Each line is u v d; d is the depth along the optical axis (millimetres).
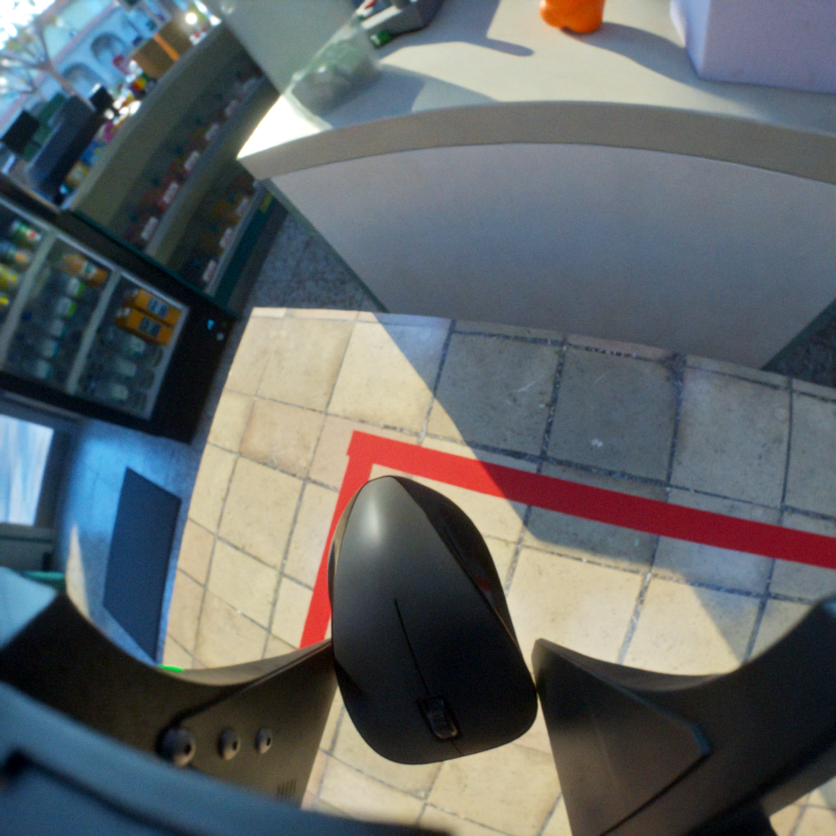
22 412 1718
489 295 498
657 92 170
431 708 96
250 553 373
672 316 391
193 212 1470
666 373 273
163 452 1599
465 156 274
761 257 242
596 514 269
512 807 219
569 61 203
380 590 105
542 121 217
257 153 313
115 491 1712
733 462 236
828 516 192
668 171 214
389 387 361
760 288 277
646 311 405
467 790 237
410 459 335
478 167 283
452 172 297
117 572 1560
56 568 1889
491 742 100
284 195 380
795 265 227
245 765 52
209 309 1437
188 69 1141
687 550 236
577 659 83
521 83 211
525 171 271
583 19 188
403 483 139
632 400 279
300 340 418
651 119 179
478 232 374
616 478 271
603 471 276
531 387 313
